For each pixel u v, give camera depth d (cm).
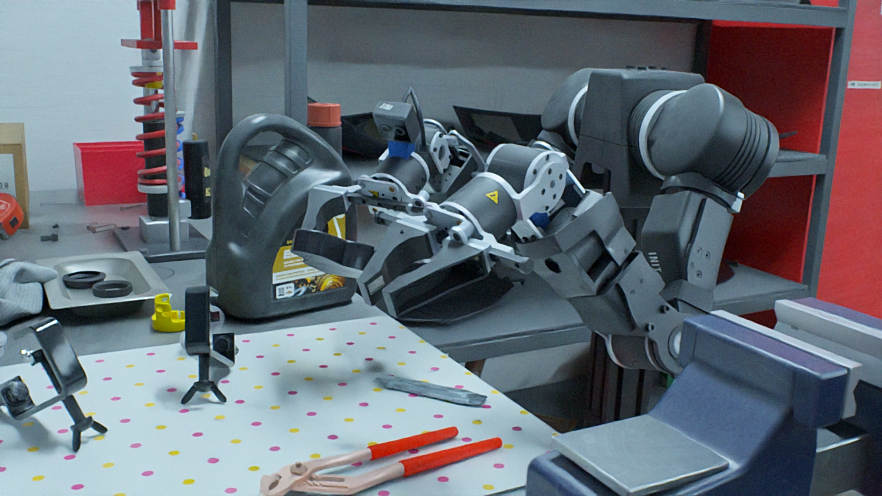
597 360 112.8
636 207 101.1
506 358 277.3
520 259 70.1
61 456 76.1
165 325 108.1
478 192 75.7
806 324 67.6
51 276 117.9
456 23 241.9
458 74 245.9
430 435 80.3
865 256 276.4
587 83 115.0
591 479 55.6
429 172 103.1
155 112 143.9
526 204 77.0
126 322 111.6
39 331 75.7
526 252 81.7
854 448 64.2
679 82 100.5
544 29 256.1
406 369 98.8
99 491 70.7
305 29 162.7
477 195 75.5
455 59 244.3
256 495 71.1
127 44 140.6
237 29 213.8
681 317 83.2
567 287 82.9
